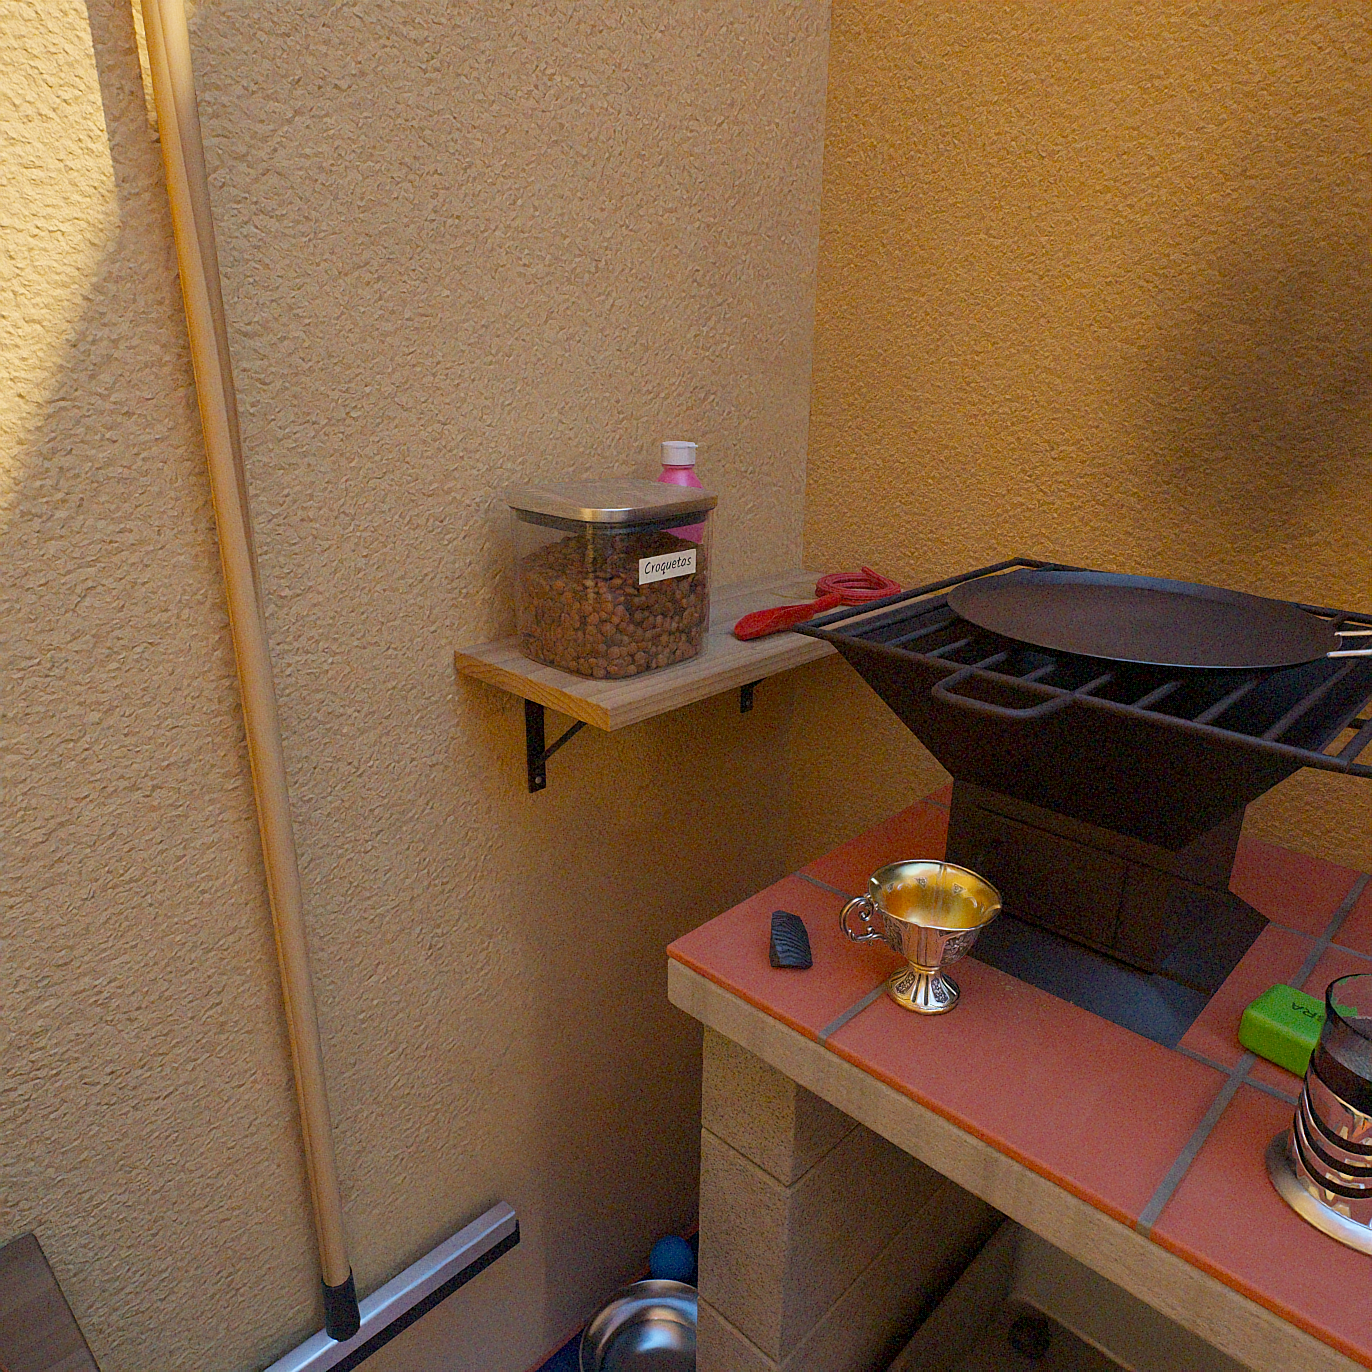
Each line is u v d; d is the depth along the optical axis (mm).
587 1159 1274
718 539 1170
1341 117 809
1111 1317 1125
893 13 1047
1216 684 834
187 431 723
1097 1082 654
